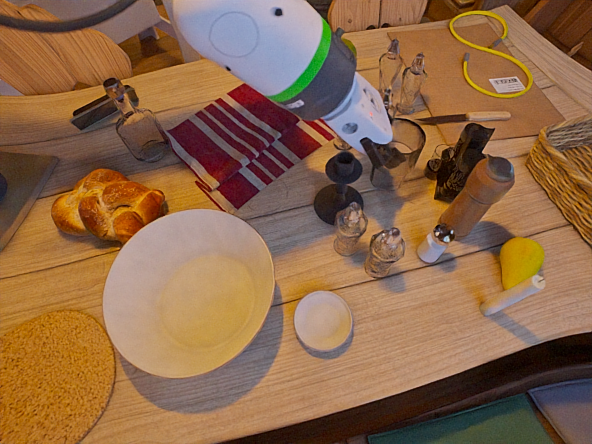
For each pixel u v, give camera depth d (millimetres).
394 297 497
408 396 1094
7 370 456
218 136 664
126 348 393
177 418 427
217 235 501
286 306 496
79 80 775
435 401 975
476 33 811
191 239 504
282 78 310
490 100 688
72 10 1616
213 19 245
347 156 475
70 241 563
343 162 487
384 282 508
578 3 1211
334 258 530
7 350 468
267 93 336
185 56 1857
